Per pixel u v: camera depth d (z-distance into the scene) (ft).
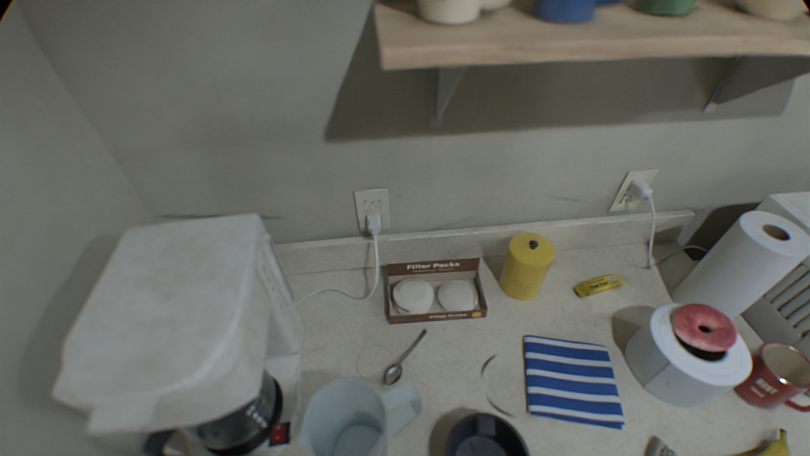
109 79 1.729
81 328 1.270
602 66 1.957
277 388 2.021
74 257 1.716
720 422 1.985
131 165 2.075
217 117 1.930
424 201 2.529
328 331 2.419
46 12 1.496
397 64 1.181
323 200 2.424
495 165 2.369
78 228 1.753
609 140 2.320
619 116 2.197
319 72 1.822
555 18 1.332
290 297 1.956
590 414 1.995
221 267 1.464
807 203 2.302
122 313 1.313
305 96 1.903
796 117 2.338
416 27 1.320
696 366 1.861
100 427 1.043
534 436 1.952
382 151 2.200
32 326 1.475
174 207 2.326
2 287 1.362
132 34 1.606
